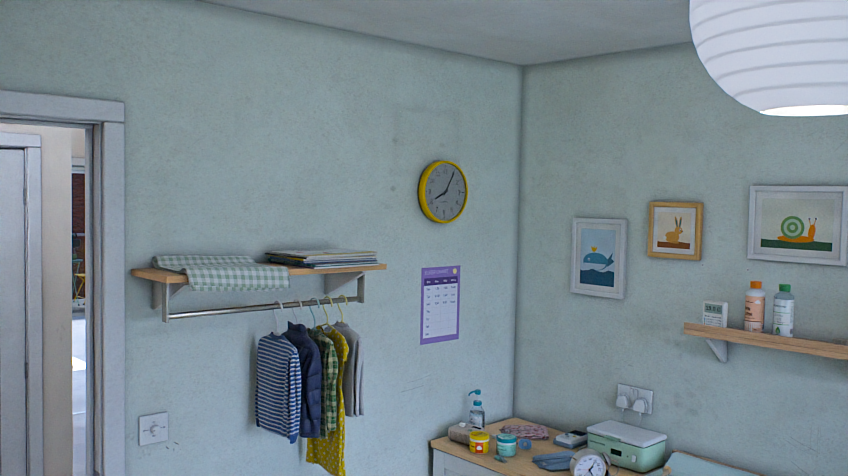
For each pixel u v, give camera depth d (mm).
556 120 3102
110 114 2067
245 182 2373
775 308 2364
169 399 2245
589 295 3001
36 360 3513
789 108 1179
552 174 3123
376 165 2722
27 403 3513
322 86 2547
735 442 2577
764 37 984
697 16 1082
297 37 2471
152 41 2151
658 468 2684
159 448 2232
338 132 2602
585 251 2992
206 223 2293
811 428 2394
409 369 2886
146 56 2142
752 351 2527
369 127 2691
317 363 2281
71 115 1999
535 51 2888
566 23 2415
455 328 3041
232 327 2371
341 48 2591
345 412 2439
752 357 2527
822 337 2364
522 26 2471
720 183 2595
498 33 2585
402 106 2789
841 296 2321
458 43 2768
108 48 2070
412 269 2868
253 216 2399
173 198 2218
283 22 2433
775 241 2448
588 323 3008
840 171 2315
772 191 2449
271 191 2438
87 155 2103
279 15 2391
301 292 2537
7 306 3437
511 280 3256
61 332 3597
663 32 2514
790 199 2411
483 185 3105
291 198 2490
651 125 2784
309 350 2280
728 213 2577
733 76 1062
